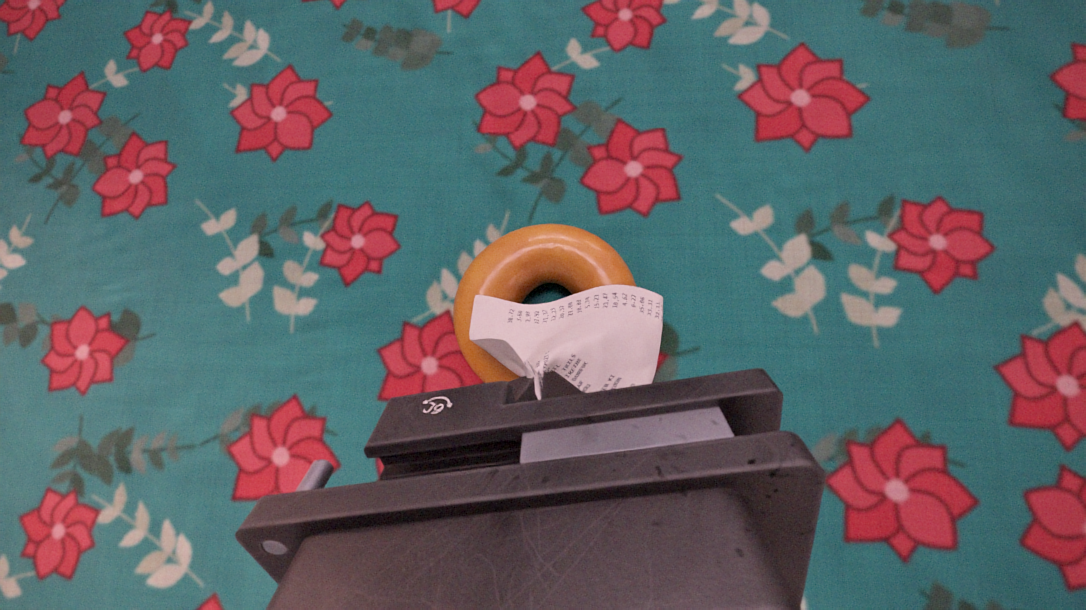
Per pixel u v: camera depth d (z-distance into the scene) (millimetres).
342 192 234
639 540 62
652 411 81
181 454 219
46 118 263
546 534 66
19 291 244
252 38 257
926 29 218
